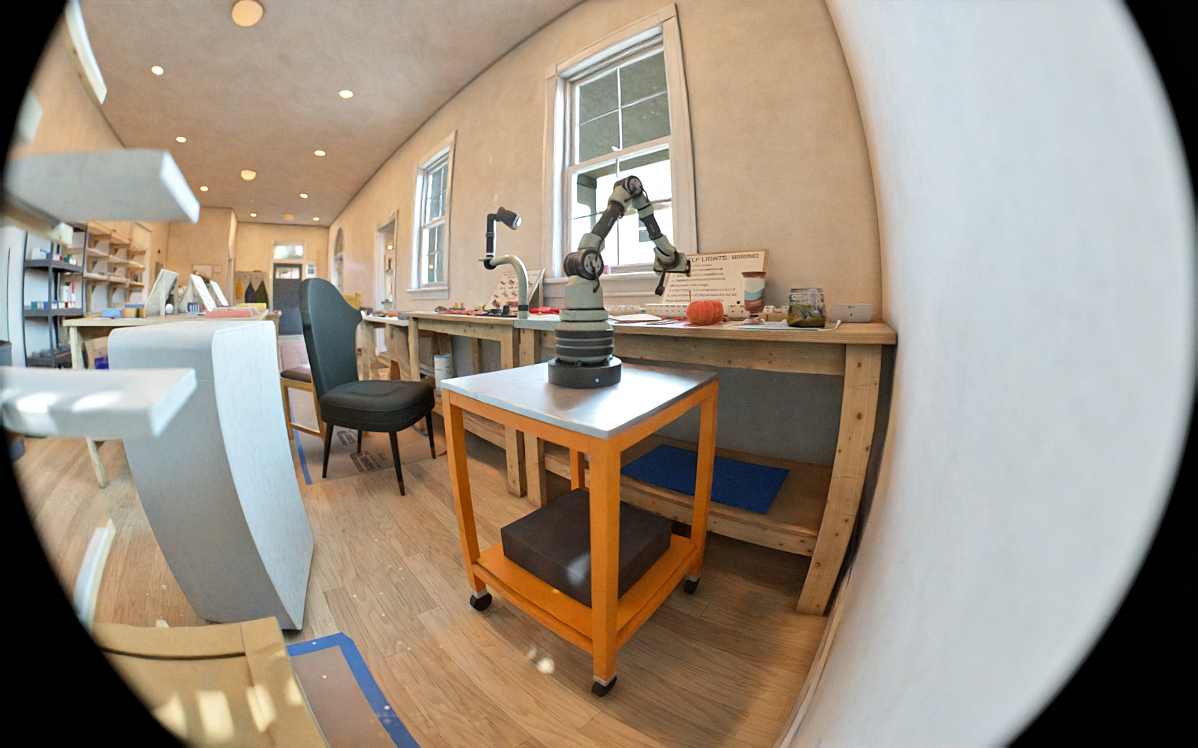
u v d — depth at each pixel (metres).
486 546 1.156
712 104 1.564
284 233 7.765
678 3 1.637
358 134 3.857
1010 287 0.108
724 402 1.559
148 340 0.389
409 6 1.930
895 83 0.327
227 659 0.109
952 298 0.224
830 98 1.196
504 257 1.011
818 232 1.285
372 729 0.299
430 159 3.660
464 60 2.761
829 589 0.676
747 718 0.399
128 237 2.358
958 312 0.206
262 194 5.230
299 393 2.885
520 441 1.569
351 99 3.027
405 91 3.113
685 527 1.291
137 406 0.093
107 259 1.511
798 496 0.981
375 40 2.219
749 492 1.054
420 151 3.886
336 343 1.726
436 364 2.316
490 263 1.076
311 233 8.401
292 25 1.682
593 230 0.880
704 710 0.452
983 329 0.148
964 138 0.147
